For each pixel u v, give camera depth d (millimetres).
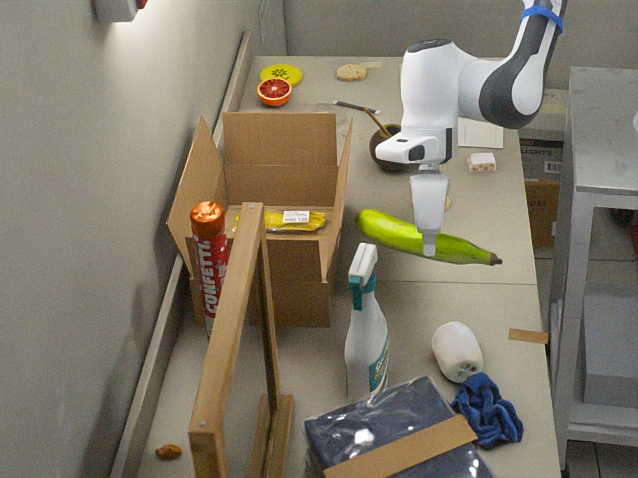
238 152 1937
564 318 2194
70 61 1256
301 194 1971
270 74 2382
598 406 2404
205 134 1886
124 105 1484
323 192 1965
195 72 1942
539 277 3083
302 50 3224
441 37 3162
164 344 1642
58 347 1222
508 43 3155
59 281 1224
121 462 1429
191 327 1735
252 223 1351
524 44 1570
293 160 1934
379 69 2404
